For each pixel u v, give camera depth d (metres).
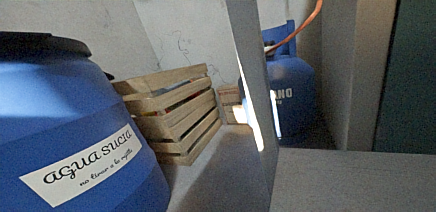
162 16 0.977
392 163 0.282
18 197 0.268
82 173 0.316
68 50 0.326
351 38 0.382
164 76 0.632
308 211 0.232
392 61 0.360
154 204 0.464
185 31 0.976
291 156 0.350
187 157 0.707
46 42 0.286
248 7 0.239
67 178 0.301
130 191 0.390
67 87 0.303
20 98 0.253
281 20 0.790
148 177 0.449
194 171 0.685
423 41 0.328
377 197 0.231
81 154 0.314
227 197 0.527
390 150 0.456
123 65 0.906
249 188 0.544
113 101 0.395
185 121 0.718
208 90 0.939
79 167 0.312
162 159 0.763
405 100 0.387
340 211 0.223
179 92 0.705
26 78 0.259
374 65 0.377
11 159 0.253
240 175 0.610
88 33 0.761
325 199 0.244
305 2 0.727
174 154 0.835
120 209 0.374
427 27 0.317
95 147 0.334
